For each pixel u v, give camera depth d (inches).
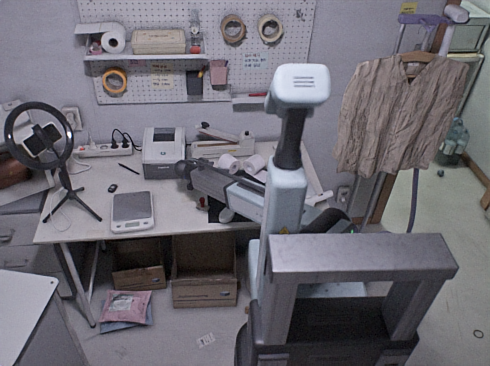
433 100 67.48
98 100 76.86
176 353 82.36
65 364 59.62
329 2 71.53
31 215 71.50
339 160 74.19
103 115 79.90
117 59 72.29
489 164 123.24
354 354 46.11
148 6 67.27
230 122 84.72
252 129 86.57
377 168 77.36
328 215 49.11
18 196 72.13
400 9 73.97
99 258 98.90
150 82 75.88
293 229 38.86
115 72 71.48
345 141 71.55
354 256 37.17
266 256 38.90
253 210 55.01
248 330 48.57
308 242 38.15
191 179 63.97
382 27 75.78
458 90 66.65
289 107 31.35
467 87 128.67
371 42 77.42
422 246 38.41
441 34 77.73
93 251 100.38
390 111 68.62
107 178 76.99
